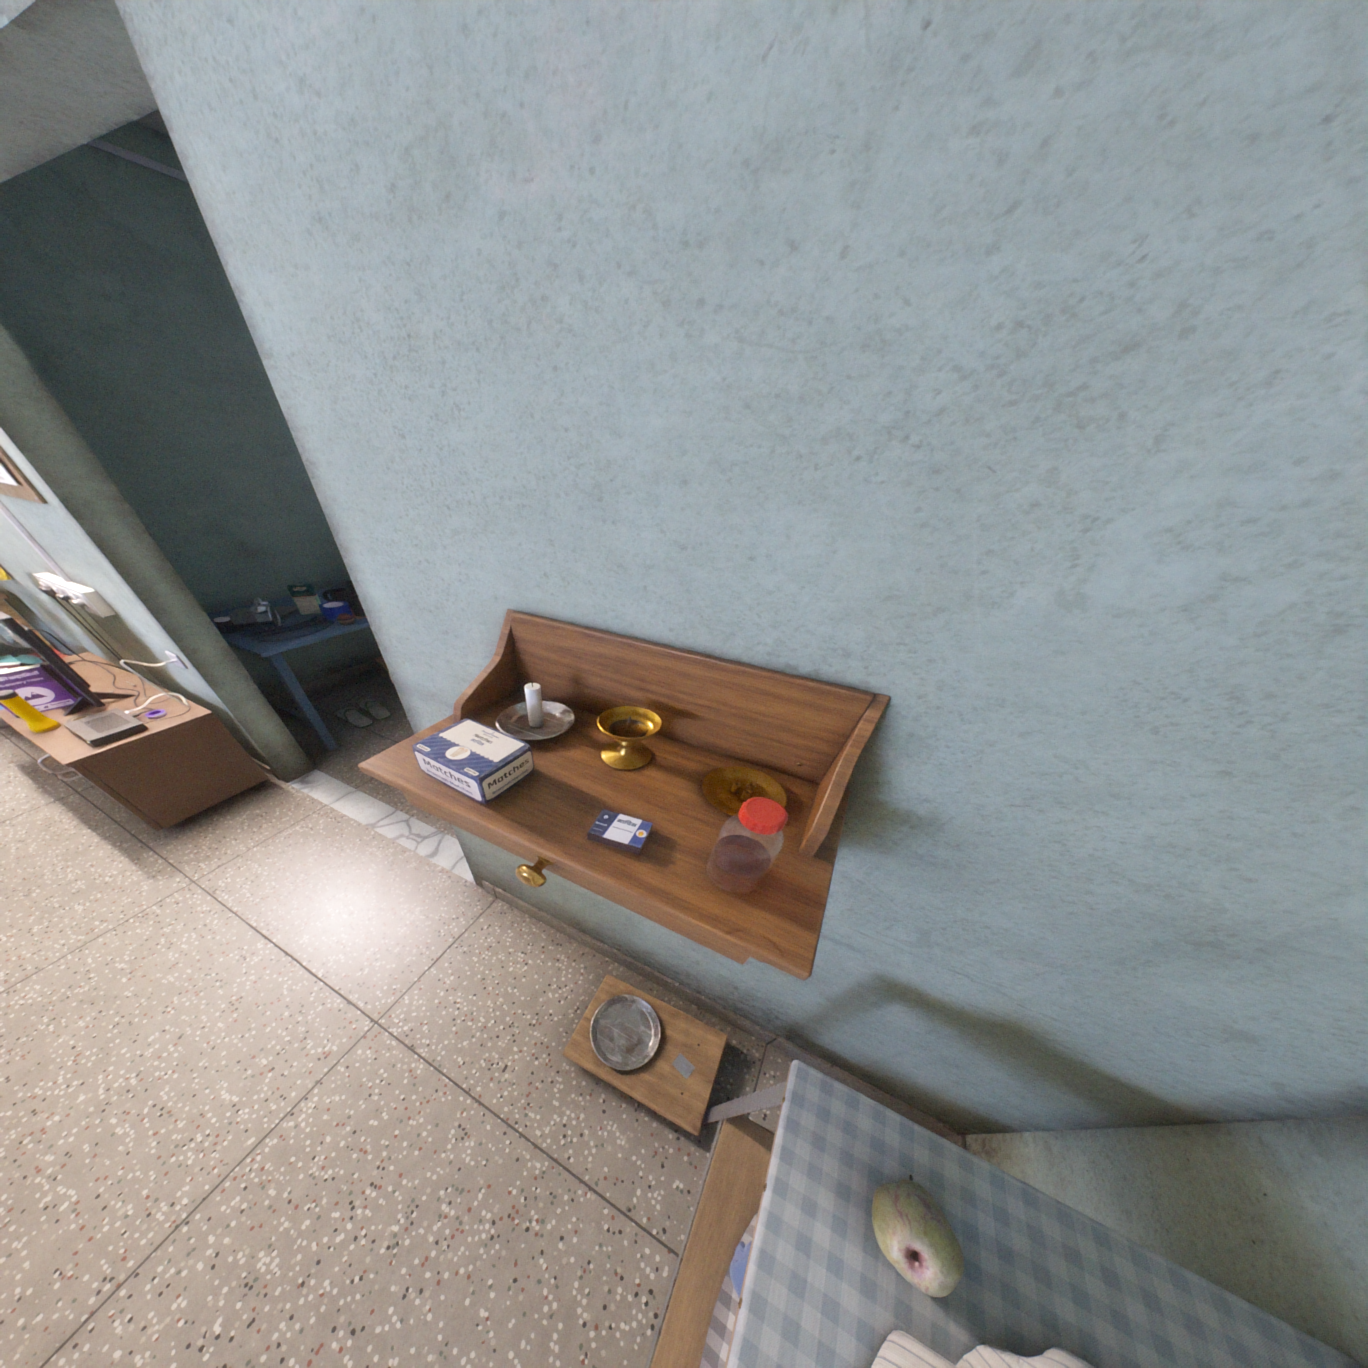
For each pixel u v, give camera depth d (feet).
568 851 1.336
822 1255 1.430
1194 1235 1.769
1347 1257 1.413
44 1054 3.451
